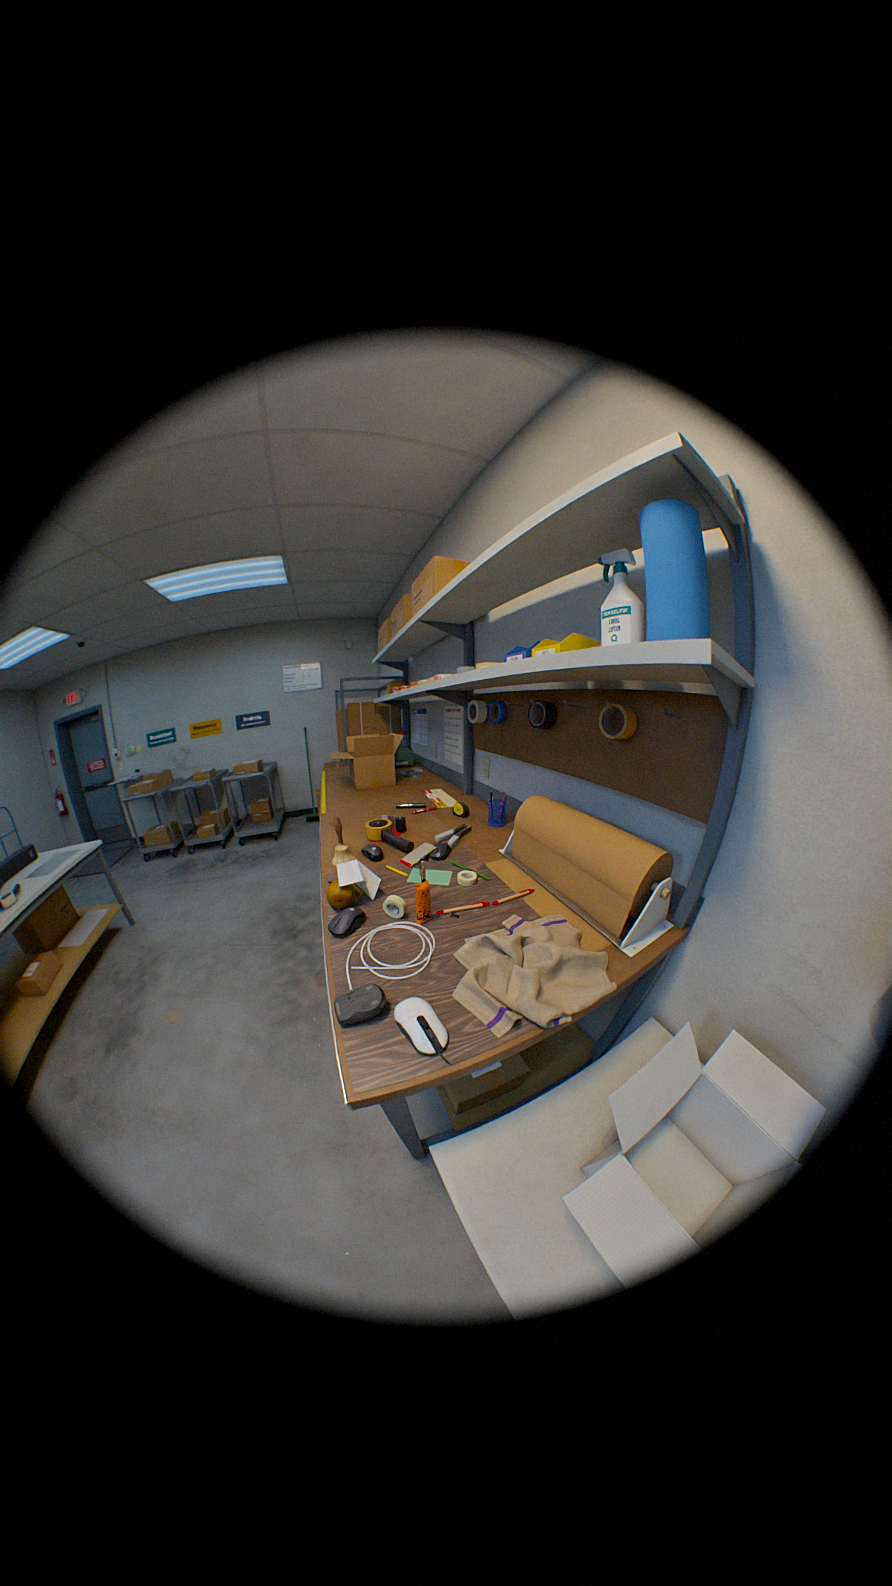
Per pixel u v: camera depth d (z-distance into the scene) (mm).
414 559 1880
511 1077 698
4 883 680
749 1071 272
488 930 642
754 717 374
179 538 903
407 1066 353
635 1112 287
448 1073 344
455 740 1785
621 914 559
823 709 232
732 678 323
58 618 870
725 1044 348
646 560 306
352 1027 413
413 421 526
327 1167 594
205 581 1517
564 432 419
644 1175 267
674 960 620
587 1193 197
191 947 1561
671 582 282
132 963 1295
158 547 883
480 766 1550
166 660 2552
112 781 2697
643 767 656
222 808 3387
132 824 2452
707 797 500
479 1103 703
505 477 753
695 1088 332
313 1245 309
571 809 783
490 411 460
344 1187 533
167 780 2846
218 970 1427
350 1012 413
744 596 281
